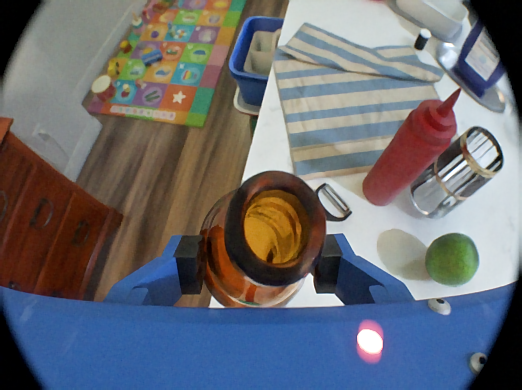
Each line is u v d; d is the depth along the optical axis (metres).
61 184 0.934
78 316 0.057
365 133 0.434
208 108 1.644
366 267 0.086
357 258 0.091
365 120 0.445
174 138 1.577
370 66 0.481
